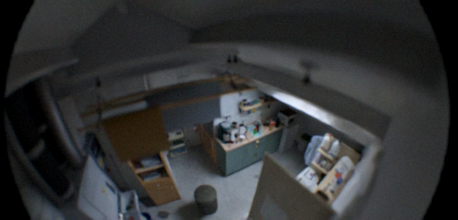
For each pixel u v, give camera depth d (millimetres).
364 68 227
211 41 858
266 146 3226
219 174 3067
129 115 740
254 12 537
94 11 577
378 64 186
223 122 2671
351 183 838
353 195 490
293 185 771
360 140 1245
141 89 1644
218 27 848
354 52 236
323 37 308
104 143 1596
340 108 833
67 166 646
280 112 3356
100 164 1349
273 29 466
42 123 439
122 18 855
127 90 1546
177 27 1156
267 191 1045
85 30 697
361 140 1235
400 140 235
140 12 917
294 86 1183
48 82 435
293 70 1050
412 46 102
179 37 1212
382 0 111
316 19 330
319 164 1814
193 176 2991
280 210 922
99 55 882
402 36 122
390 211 97
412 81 114
